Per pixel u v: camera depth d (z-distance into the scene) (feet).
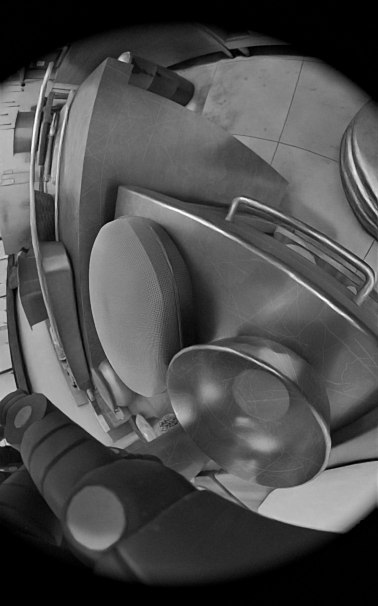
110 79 0.391
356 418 0.266
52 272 0.988
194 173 1.081
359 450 0.208
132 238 0.518
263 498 0.476
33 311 1.674
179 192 1.121
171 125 0.749
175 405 0.504
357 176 1.113
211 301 0.539
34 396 0.171
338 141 1.384
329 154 1.585
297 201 2.258
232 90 2.033
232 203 0.753
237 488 0.595
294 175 2.125
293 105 1.534
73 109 0.645
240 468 0.382
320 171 1.806
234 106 2.206
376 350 0.230
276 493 0.391
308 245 1.636
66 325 1.304
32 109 2.713
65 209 1.012
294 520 0.333
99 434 1.778
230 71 1.789
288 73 1.198
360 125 0.708
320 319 0.319
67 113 0.710
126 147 0.717
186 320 0.564
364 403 0.252
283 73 1.250
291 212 2.395
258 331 0.446
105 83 0.397
